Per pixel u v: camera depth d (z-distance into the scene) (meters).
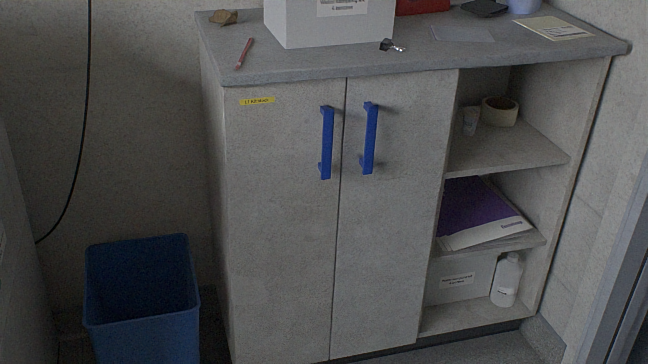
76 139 1.571
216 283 1.866
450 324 1.795
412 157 1.409
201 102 1.612
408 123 1.358
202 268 1.888
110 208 1.697
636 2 1.385
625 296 1.581
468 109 1.645
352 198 1.421
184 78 1.567
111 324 1.403
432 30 1.419
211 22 1.417
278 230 1.410
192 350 1.524
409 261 1.575
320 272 1.511
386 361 1.837
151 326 1.442
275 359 1.623
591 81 1.491
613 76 1.476
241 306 1.496
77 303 1.828
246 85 1.208
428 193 1.477
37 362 1.441
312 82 1.243
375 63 1.243
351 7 1.289
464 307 1.856
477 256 1.795
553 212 1.691
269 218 1.386
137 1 1.442
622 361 1.732
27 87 1.473
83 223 1.698
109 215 1.708
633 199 1.447
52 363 1.617
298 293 1.526
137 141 1.619
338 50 1.296
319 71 1.215
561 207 1.657
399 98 1.319
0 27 1.391
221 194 1.436
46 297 1.640
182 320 1.458
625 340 1.659
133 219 1.735
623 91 1.451
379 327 1.671
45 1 1.389
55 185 1.619
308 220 1.419
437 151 1.420
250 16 1.464
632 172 1.453
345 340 1.660
